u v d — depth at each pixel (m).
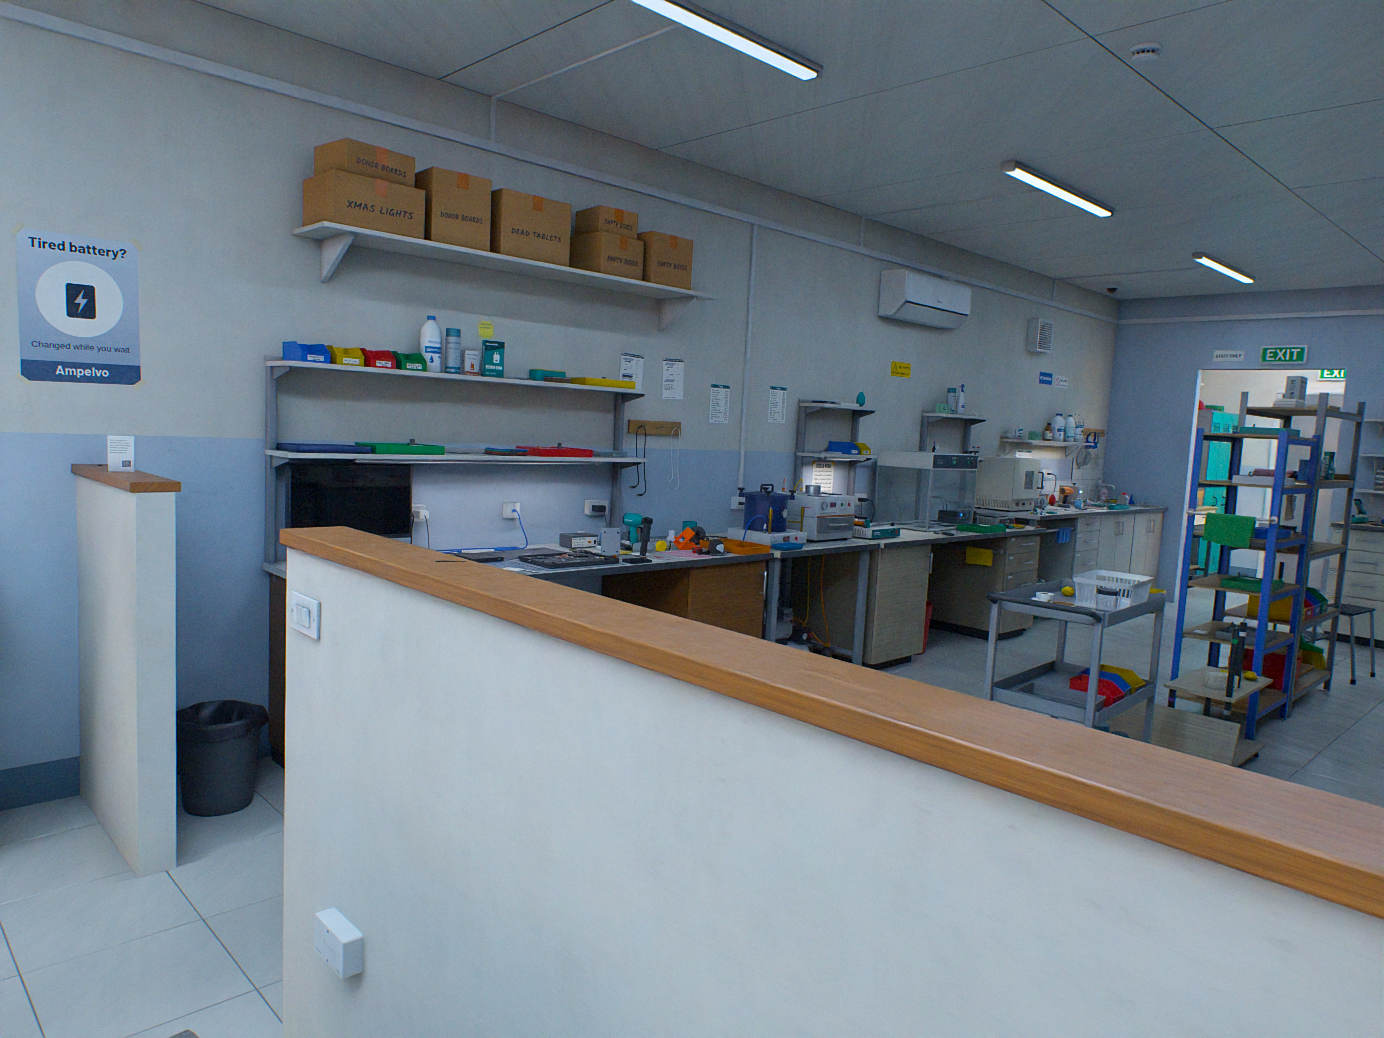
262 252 3.457
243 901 2.604
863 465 6.207
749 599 4.544
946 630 6.702
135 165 3.148
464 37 3.410
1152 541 8.367
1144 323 8.569
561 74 3.690
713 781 0.978
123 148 3.119
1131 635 6.905
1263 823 0.615
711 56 3.465
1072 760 0.718
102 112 3.068
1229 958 0.627
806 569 5.676
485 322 4.132
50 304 3.026
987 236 6.303
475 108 3.989
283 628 3.489
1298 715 5.017
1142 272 7.271
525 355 4.294
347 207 3.358
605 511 4.600
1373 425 7.354
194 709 3.240
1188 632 4.775
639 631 1.079
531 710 1.218
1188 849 0.630
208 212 3.318
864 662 5.407
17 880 2.652
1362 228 5.542
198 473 3.387
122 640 2.746
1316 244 6.023
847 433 6.048
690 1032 1.016
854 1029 0.856
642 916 1.069
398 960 1.517
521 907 1.250
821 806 0.875
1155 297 8.495
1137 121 3.918
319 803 1.730
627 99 3.979
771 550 4.669
